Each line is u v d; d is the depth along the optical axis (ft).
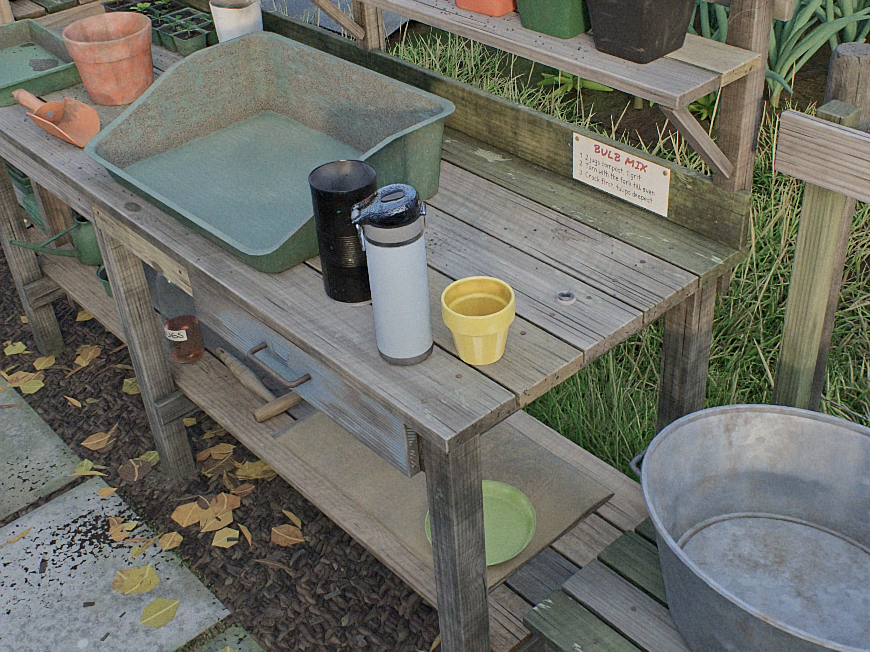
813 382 6.045
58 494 8.461
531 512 6.626
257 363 5.596
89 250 9.430
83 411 9.283
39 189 9.815
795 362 5.602
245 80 7.213
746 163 5.433
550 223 5.985
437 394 4.835
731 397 7.927
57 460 8.773
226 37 7.886
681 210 5.812
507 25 5.488
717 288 5.969
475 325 4.773
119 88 7.593
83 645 7.238
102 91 7.606
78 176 6.815
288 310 5.451
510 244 5.845
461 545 5.282
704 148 5.164
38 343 9.937
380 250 4.636
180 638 7.235
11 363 9.918
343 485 7.072
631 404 8.407
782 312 9.597
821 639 4.066
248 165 6.759
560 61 5.125
